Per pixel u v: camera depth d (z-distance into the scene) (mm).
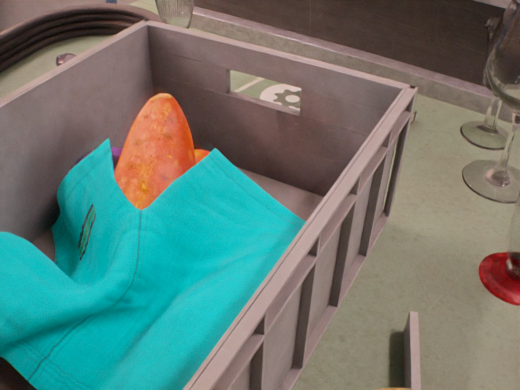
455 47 830
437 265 587
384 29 877
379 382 478
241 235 478
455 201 670
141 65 647
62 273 454
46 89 527
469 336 517
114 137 647
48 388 407
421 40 854
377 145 450
